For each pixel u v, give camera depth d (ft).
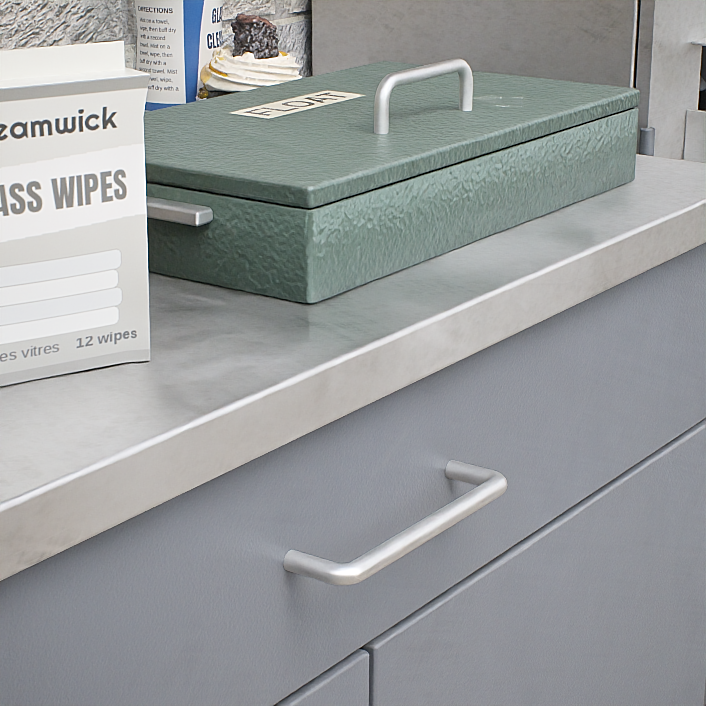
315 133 3.249
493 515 3.218
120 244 2.534
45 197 2.443
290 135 3.229
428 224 3.141
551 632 3.512
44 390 2.483
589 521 3.566
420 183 3.095
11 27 4.183
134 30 4.553
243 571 2.599
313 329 2.767
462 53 4.821
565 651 3.583
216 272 2.985
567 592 3.540
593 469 3.537
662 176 3.857
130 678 2.423
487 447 3.152
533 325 3.213
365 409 2.795
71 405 2.424
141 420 2.370
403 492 2.938
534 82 3.816
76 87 2.427
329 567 2.640
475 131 3.279
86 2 4.367
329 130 3.278
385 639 2.987
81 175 2.468
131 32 4.560
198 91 4.205
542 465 3.346
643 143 4.566
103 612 2.350
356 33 5.001
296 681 2.772
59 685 2.303
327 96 3.621
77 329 2.531
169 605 2.466
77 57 2.474
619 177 3.741
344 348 2.676
